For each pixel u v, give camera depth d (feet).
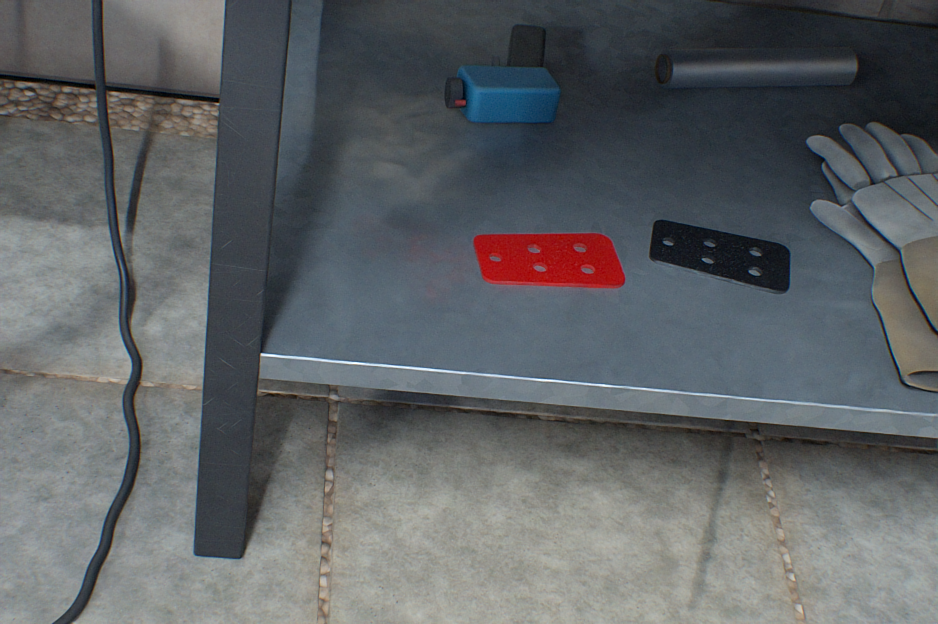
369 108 4.646
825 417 3.959
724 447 4.849
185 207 5.355
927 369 3.994
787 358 4.051
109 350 4.762
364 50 4.892
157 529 4.255
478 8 5.207
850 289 4.323
